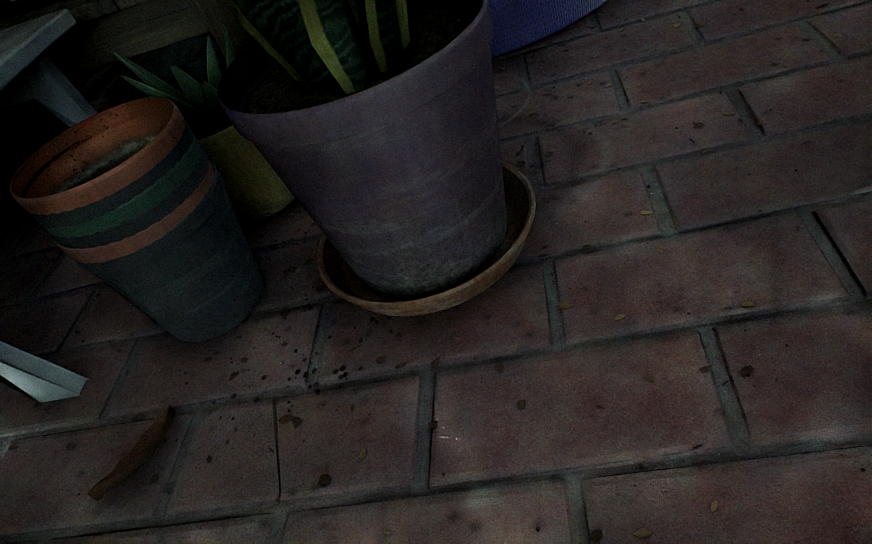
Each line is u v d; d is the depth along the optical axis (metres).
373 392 0.514
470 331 0.530
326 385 0.539
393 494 0.445
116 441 0.563
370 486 0.452
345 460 0.475
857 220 0.493
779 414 0.402
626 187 0.603
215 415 0.549
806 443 0.386
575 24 0.885
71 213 0.489
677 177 0.592
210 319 0.604
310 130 0.421
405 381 0.513
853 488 0.358
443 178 0.478
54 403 0.627
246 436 0.521
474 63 0.441
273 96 0.521
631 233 0.556
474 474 0.435
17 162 1.140
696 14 0.804
